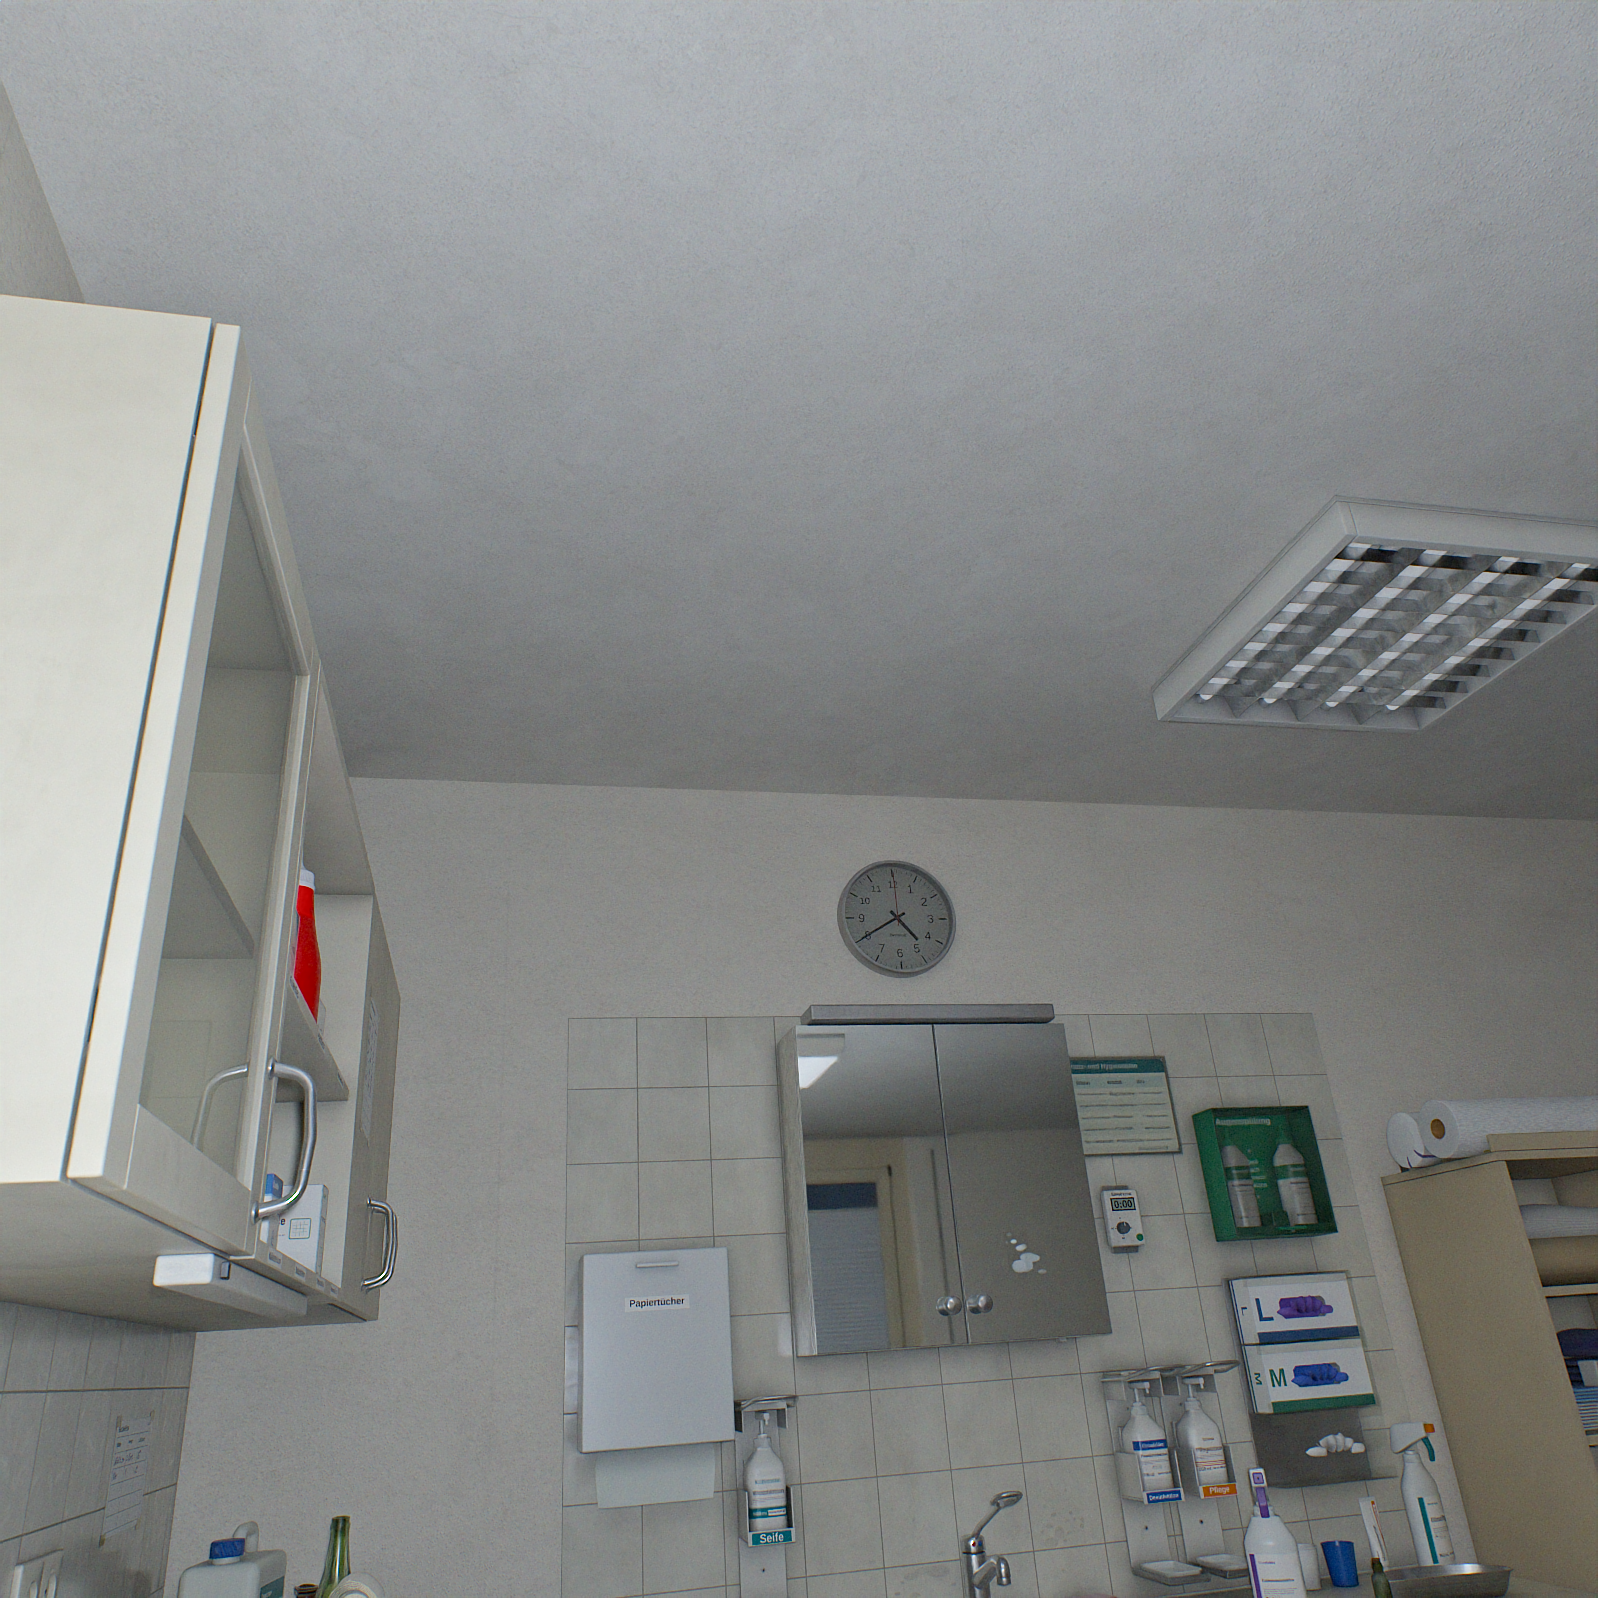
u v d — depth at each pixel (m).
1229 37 1.294
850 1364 2.433
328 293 1.520
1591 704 2.796
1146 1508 2.437
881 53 1.285
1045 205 1.471
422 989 2.566
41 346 0.874
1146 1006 2.920
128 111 1.290
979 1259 2.405
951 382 1.730
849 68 1.298
